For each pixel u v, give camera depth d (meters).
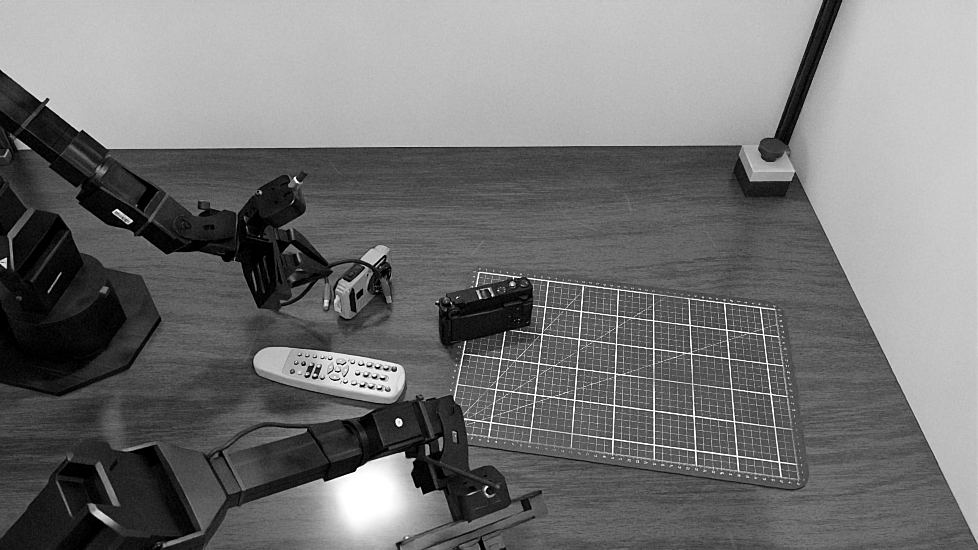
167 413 1.023
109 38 1.223
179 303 1.145
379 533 0.928
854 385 1.097
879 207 1.141
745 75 1.339
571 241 1.261
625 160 1.401
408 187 1.331
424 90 1.322
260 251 0.994
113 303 1.073
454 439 1.012
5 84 0.836
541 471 0.990
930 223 1.027
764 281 1.221
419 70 1.295
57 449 0.983
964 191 0.961
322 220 1.270
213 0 1.191
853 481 0.998
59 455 0.978
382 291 1.176
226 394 1.046
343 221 1.271
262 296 0.980
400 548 0.798
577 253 1.244
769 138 1.329
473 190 1.332
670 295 1.190
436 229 1.267
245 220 0.974
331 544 0.917
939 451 1.016
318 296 1.164
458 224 1.277
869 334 1.159
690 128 1.409
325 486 0.964
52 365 1.054
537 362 1.097
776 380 1.093
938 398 1.016
